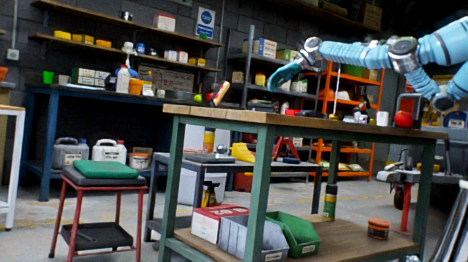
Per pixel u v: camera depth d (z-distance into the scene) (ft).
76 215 5.566
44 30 11.537
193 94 12.513
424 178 6.594
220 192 11.067
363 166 21.821
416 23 22.991
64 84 10.508
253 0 16.068
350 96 19.597
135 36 13.130
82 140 10.717
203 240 5.522
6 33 10.995
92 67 12.427
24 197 10.111
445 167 11.101
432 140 6.539
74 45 11.638
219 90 5.849
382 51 4.464
